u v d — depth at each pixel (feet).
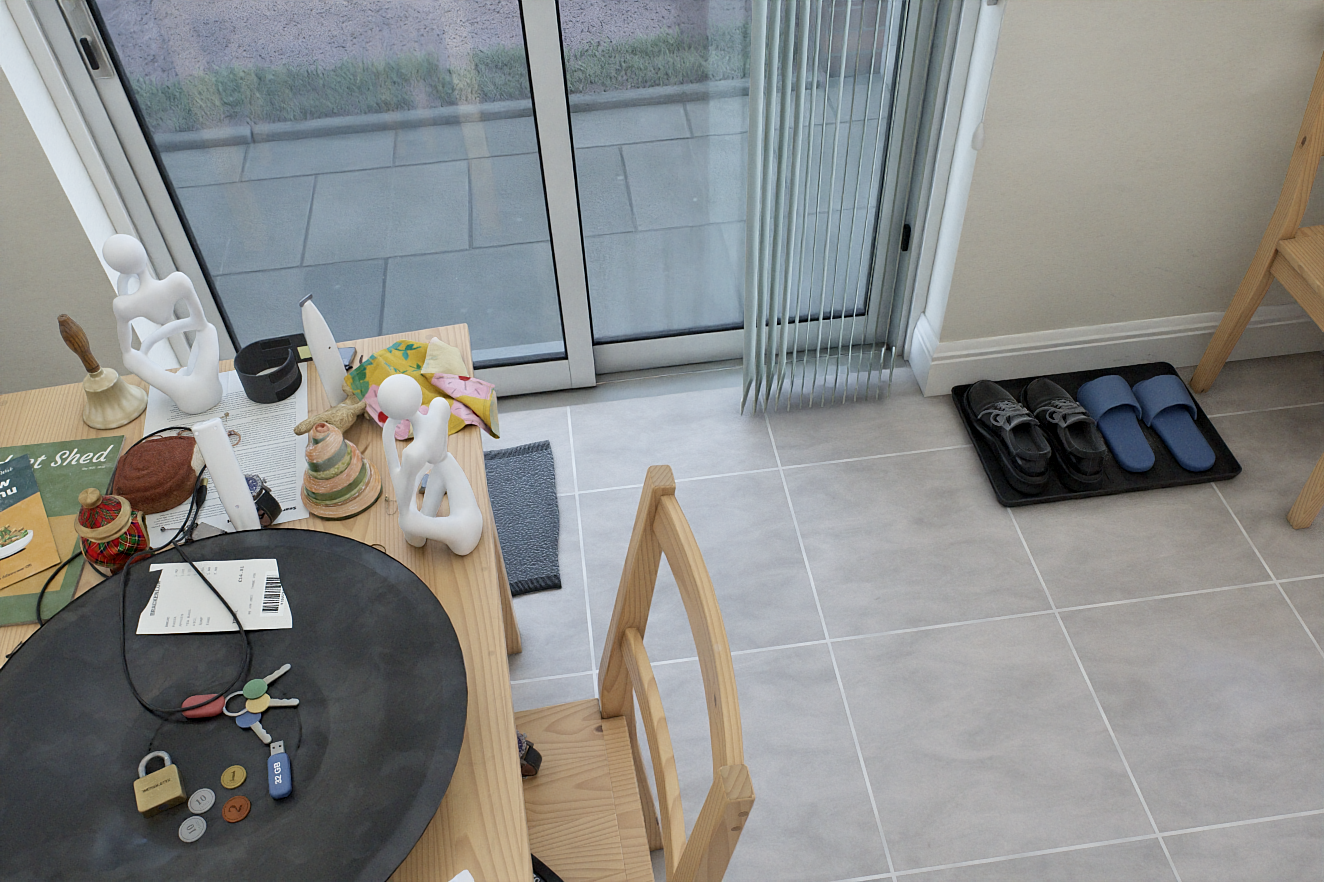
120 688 3.602
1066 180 6.891
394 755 3.354
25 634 3.930
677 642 6.658
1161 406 7.633
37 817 3.266
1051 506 7.308
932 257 7.657
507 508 7.424
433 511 4.154
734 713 3.121
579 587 6.969
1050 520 7.225
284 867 3.142
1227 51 6.373
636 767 5.059
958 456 7.649
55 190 6.025
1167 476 7.442
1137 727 6.168
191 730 3.523
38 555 4.153
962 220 7.032
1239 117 6.720
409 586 3.750
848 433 7.838
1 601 4.016
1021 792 5.923
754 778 6.029
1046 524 7.203
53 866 3.158
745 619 6.759
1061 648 6.542
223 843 3.255
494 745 3.566
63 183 6.031
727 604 6.841
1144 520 7.200
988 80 6.351
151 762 3.449
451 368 4.767
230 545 3.901
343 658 3.652
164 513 4.307
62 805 3.311
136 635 3.707
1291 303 7.952
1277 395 7.967
